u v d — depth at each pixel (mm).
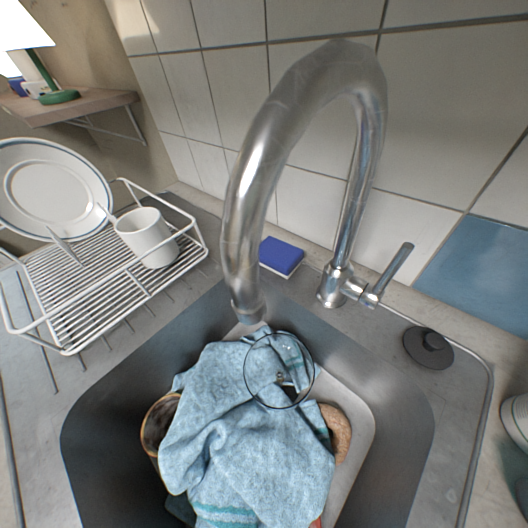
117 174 1300
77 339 356
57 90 556
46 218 460
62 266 483
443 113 210
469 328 310
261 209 96
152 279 430
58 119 491
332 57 89
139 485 310
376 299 284
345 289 308
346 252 273
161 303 390
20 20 454
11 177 407
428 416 254
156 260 400
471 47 176
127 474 308
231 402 342
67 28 620
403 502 216
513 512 196
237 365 406
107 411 337
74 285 441
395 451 285
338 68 91
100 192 505
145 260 397
